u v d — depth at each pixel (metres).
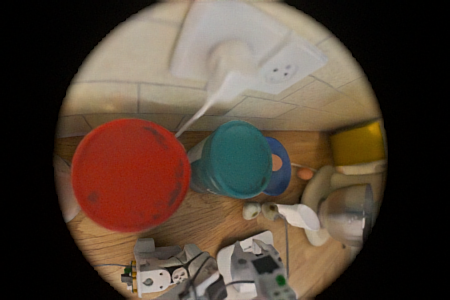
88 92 0.133
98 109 0.170
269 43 0.107
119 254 0.221
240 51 0.098
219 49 0.100
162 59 0.120
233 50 0.097
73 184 0.108
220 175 0.182
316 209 0.466
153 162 0.146
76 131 0.209
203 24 0.083
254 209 0.329
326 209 0.417
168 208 0.146
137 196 0.133
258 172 0.215
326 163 0.631
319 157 0.604
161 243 0.258
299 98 0.257
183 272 0.202
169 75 0.143
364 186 0.358
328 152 0.661
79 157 0.114
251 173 0.208
